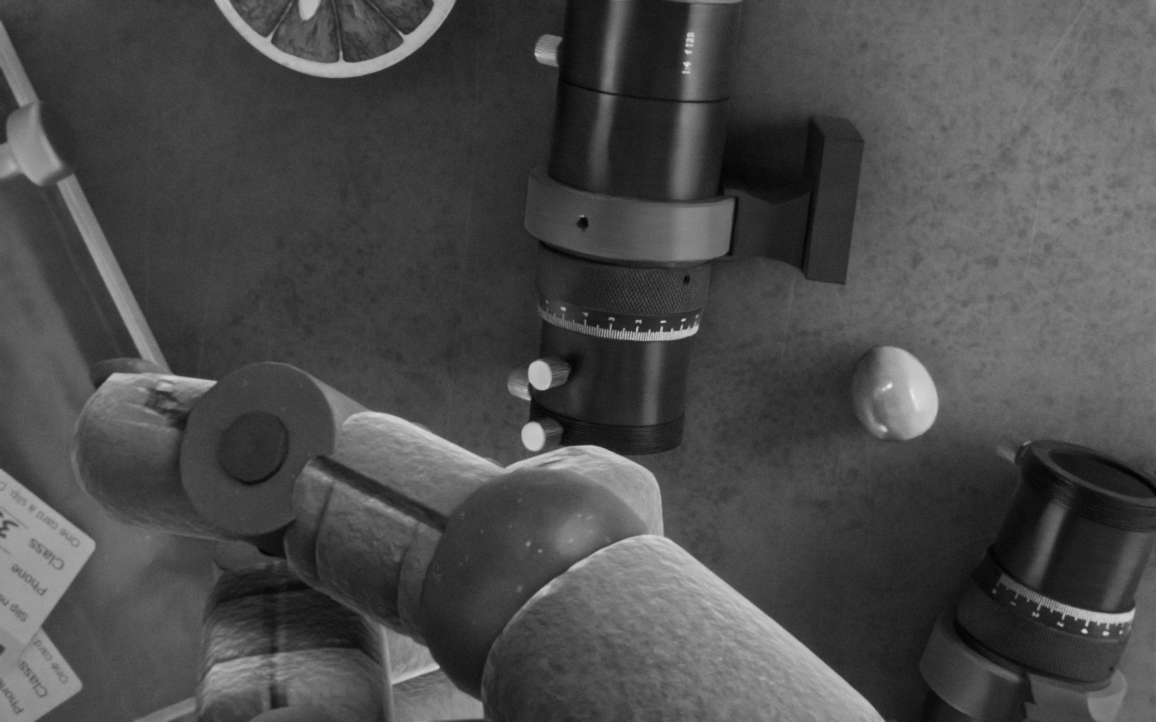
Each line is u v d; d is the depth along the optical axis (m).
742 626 0.211
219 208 0.684
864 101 0.657
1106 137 0.652
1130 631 0.649
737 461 0.683
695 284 0.633
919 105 0.656
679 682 0.204
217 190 0.683
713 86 0.619
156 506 0.236
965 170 0.658
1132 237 0.657
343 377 0.691
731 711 0.202
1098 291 0.661
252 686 0.221
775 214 0.636
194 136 0.680
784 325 0.673
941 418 0.674
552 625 0.210
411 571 0.221
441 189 0.676
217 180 0.682
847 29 0.653
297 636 0.230
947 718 0.647
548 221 0.623
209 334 0.693
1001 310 0.665
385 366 0.689
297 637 0.230
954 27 0.650
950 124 0.656
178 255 0.689
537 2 0.661
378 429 0.229
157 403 0.237
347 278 0.684
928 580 0.684
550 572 0.215
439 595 0.218
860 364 0.657
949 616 0.661
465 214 0.676
